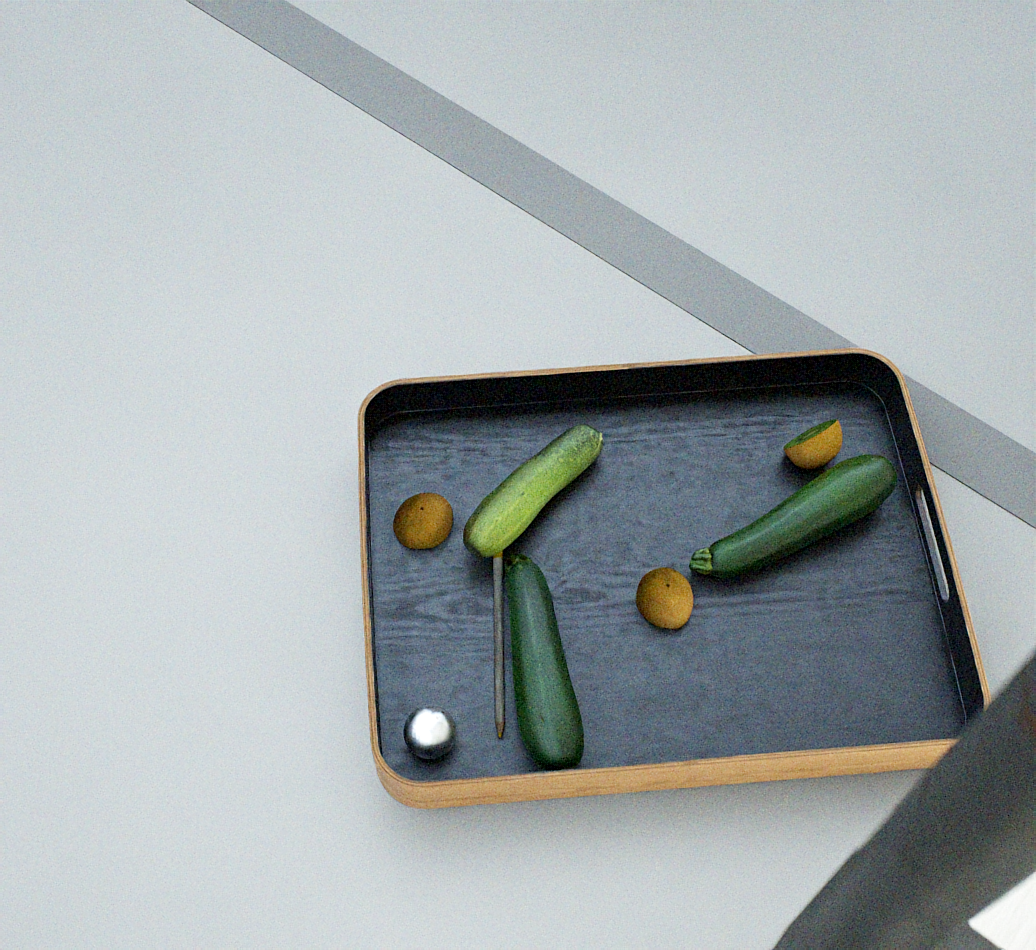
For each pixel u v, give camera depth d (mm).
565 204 1429
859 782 1134
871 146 1472
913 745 1089
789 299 1373
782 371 1288
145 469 1275
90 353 1338
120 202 1430
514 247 1403
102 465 1277
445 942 1071
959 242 1409
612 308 1367
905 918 212
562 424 1287
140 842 1108
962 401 1315
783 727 1144
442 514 1211
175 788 1129
